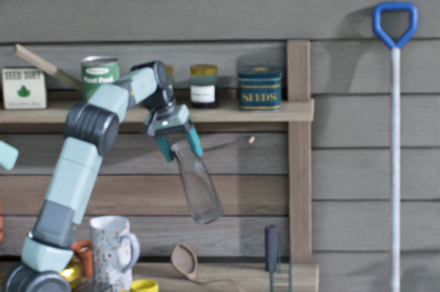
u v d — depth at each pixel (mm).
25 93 3509
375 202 3660
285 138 3592
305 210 3600
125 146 3637
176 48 3548
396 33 3514
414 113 3576
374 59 3544
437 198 3630
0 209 3562
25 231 3732
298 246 3631
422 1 3491
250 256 3734
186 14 3552
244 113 3418
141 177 3658
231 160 3622
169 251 3712
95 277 3427
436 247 3670
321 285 3733
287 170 3617
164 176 3651
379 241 3681
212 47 3539
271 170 3620
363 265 3711
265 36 3545
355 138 3604
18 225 3728
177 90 3581
